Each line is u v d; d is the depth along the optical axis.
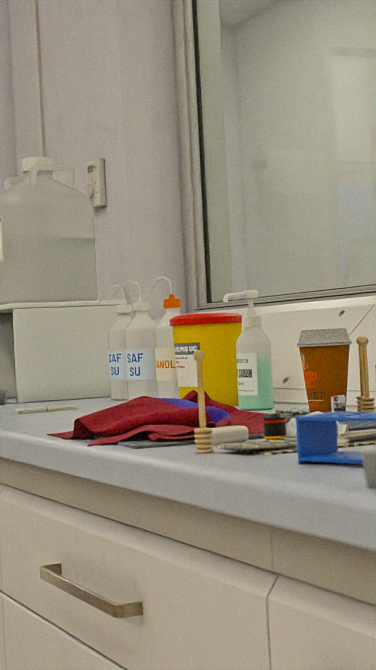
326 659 0.988
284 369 2.170
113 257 3.139
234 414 1.684
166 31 3.102
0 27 3.891
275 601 1.064
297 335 2.253
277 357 2.239
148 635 1.341
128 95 3.051
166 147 3.094
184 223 3.109
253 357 1.909
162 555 1.300
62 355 2.599
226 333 2.044
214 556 1.203
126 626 1.402
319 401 1.604
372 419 1.035
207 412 1.479
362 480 0.958
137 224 3.053
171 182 3.098
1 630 1.907
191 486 1.135
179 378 2.075
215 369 2.039
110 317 2.650
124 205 3.053
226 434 1.334
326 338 1.592
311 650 1.010
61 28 3.433
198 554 1.233
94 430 1.462
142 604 1.353
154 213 3.075
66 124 3.430
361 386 1.650
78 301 2.621
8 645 1.873
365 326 2.060
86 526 1.524
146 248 3.063
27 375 2.564
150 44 3.082
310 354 1.602
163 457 1.225
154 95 3.083
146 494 1.349
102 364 2.639
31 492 1.752
